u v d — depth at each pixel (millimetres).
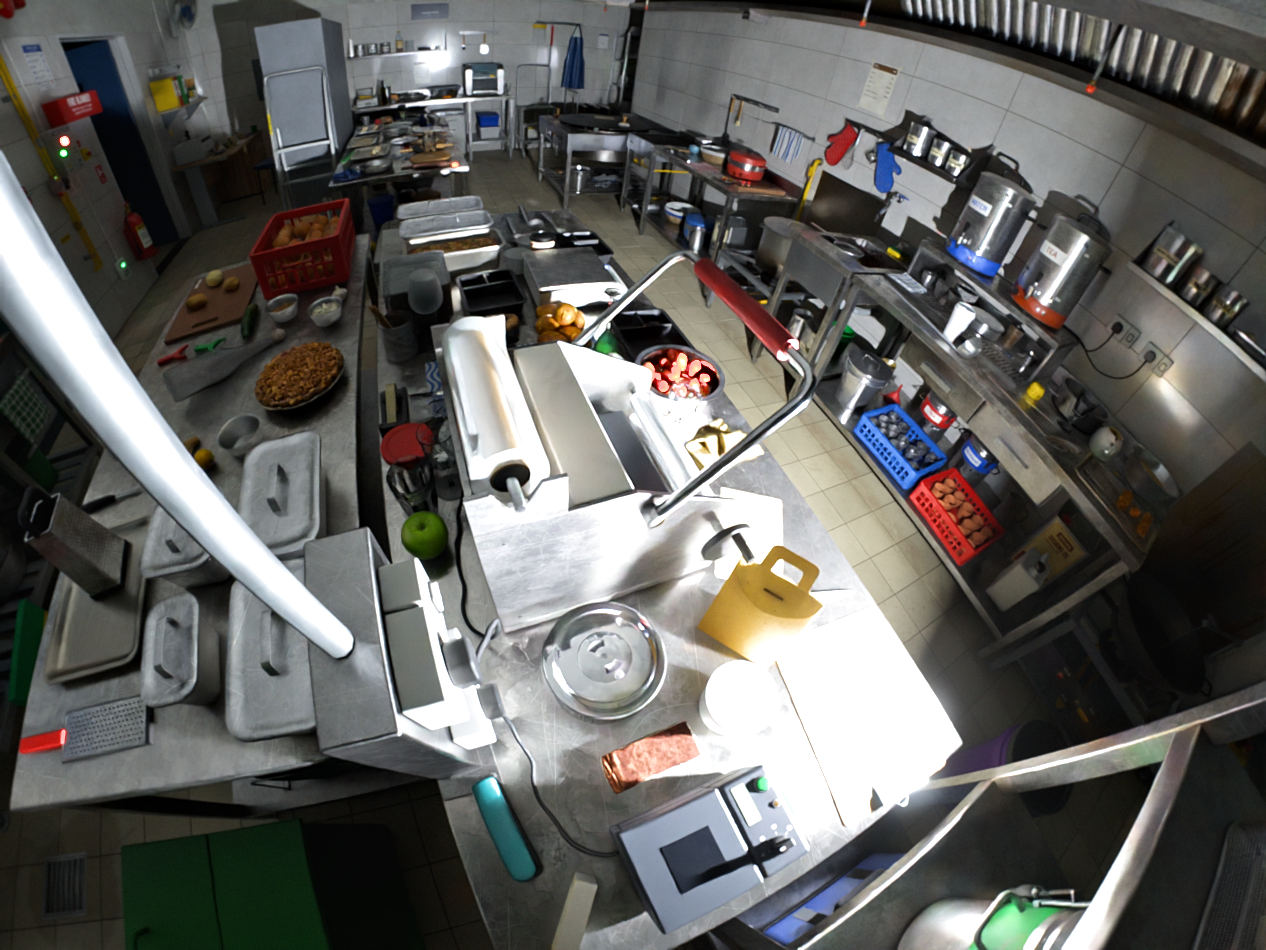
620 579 670
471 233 1355
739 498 905
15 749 719
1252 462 878
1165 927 144
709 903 371
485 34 4175
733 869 398
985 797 503
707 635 715
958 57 1455
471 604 692
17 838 567
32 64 1050
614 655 571
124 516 637
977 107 1498
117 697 441
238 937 402
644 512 528
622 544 584
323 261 1168
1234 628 951
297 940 431
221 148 3219
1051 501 1740
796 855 410
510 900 427
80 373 86
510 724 554
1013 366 1532
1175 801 208
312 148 2421
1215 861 167
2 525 940
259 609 522
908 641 1648
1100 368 1401
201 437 800
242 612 512
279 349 1020
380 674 288
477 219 1420
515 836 445
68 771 344
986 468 1866
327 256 1273
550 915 422
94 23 1415
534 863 431
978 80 1429
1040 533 1576
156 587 574
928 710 654
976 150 1600
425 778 994
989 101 1433
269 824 544
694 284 3272
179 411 835
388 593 342
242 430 814
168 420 812
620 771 543
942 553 1727
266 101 1976
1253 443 869
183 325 1030
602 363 731
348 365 1009
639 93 4145
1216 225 824
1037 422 1325
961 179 1607
